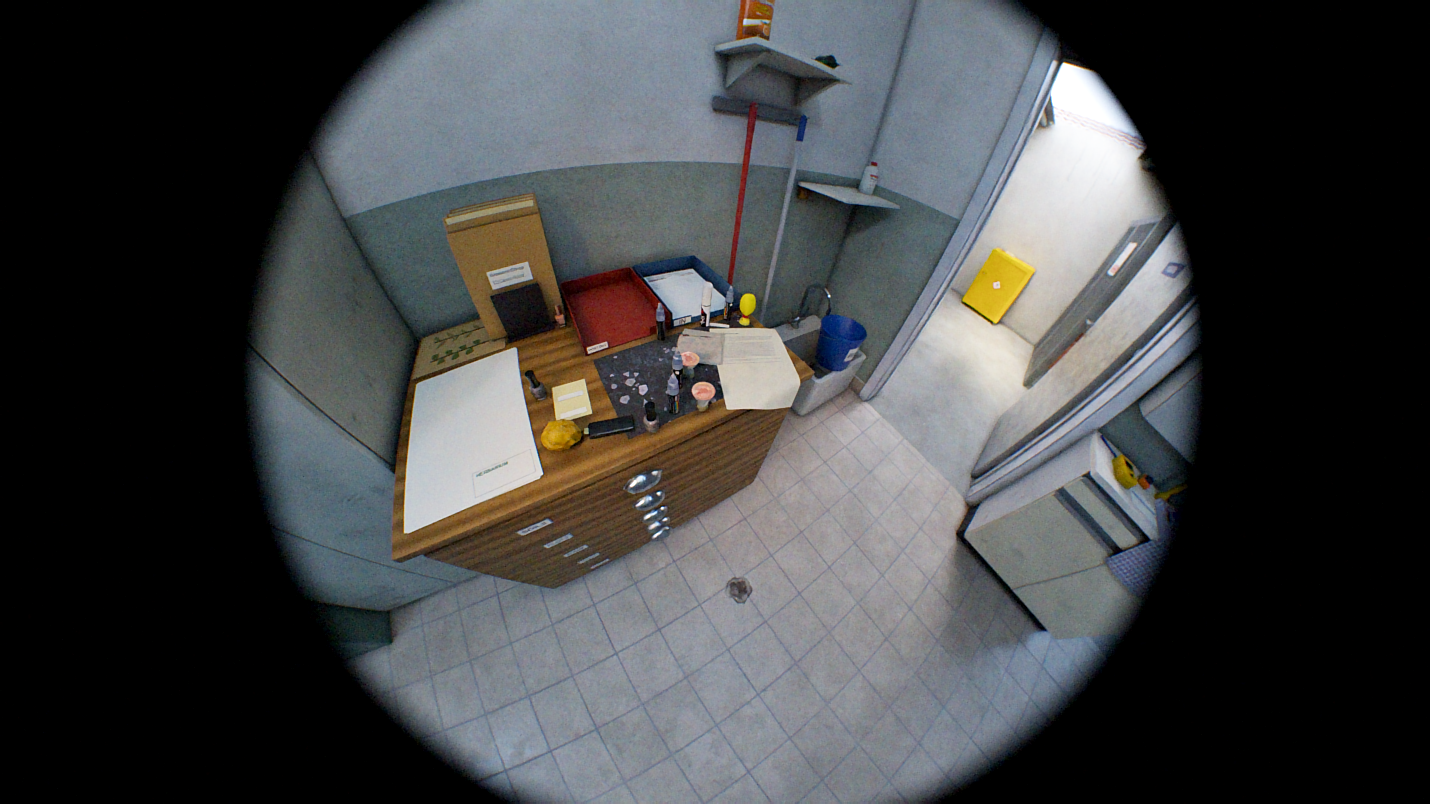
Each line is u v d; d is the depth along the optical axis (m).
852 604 1.011
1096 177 1.731
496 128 0.491
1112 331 0.886
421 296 0.620
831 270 1.744
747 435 0.812
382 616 0.626
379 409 0.430
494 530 0.434
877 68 0.867
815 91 0.757
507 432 0.518
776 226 1.249
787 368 0.755
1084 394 0.881
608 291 0.919
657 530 0.903
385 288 0.539
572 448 0.523
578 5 0.387
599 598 0.940
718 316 0.887
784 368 0.754
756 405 0.663
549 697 0.655
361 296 0.436
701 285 0.998
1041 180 2.245
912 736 0.623
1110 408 0.689
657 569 1.058
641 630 0.883
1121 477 0.560
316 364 0.284
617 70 0.542
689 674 0.794
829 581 1.080
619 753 0.570
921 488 1.437
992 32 0.549
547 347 0.708
